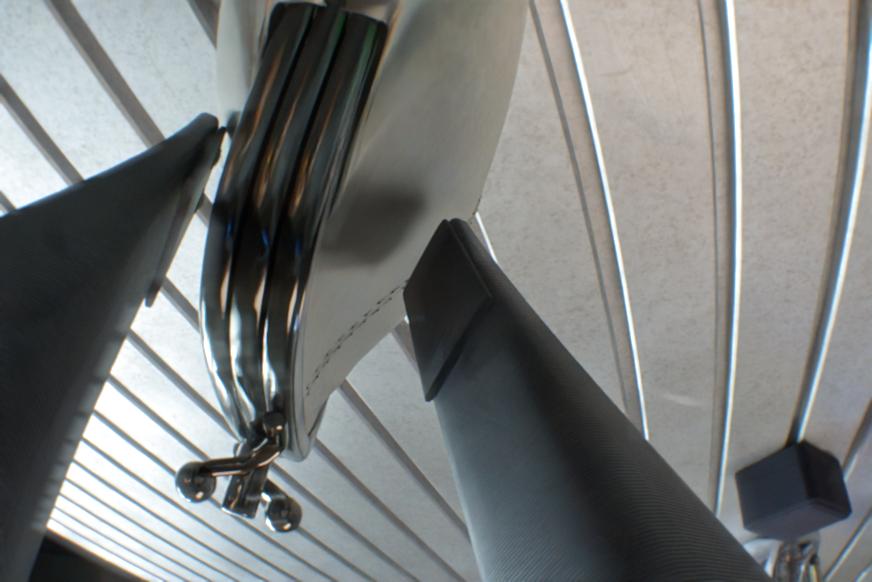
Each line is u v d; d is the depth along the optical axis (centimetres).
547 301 27.0
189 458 43.5
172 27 18.6
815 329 28.7
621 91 19.1
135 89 20.5
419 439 37.4
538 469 5.1
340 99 6.0
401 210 8.3
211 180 23.5
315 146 5.9
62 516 61.8
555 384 5.6
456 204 9.9
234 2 6.9
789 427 33.8
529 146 21.1
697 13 16.8
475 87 7.8
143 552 67.5
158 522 56.9
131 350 33.2
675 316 27.0
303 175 5.9
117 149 22.6
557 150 21.1
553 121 20.3
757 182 21.1
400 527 50.1
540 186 22.4
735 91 18.6
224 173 5.9
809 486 32.7
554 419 5.3
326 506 49.2
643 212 22.8
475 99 8.0
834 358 28.4
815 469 33.6
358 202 7.2
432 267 8.9
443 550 53.3
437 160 8.1
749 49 17.4
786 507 33.4
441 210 9.6
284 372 6.7
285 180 5.9
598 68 18.6
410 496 44.3
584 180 23.4
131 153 22.7
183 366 33.8
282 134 5.9
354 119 6.3
